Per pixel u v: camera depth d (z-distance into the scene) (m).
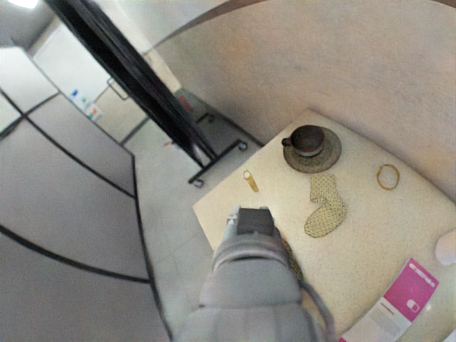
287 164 0.462
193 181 1.534
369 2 0.140
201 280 1.092
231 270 0.105
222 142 1.846
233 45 0.620
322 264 0.287
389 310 0.154
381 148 0.344
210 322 0.063
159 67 2.981
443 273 0.123
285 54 0.433
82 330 0.434
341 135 0.426
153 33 1.604
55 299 0.443
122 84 0.827
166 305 1.062
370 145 0.365
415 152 0.249
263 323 0.059
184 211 1.547
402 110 0.231
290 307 0.069
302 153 0.399
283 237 0.360
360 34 0.205
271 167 0.482
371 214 0.287
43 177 0.877
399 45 0.153
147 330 0.774
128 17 2.041
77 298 0.572
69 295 0.540
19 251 0.415
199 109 2.559
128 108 3.124
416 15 0.089
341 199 0.334
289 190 0.418
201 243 1.277
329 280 0.261
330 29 0.251
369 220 0.283
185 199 1.627
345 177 0.362
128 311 0.799
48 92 1.365
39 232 0.621
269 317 0.063
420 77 0.153
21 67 0.916
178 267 1.233
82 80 2.347
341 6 0.188
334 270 0.268
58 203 0.906
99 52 0.717
